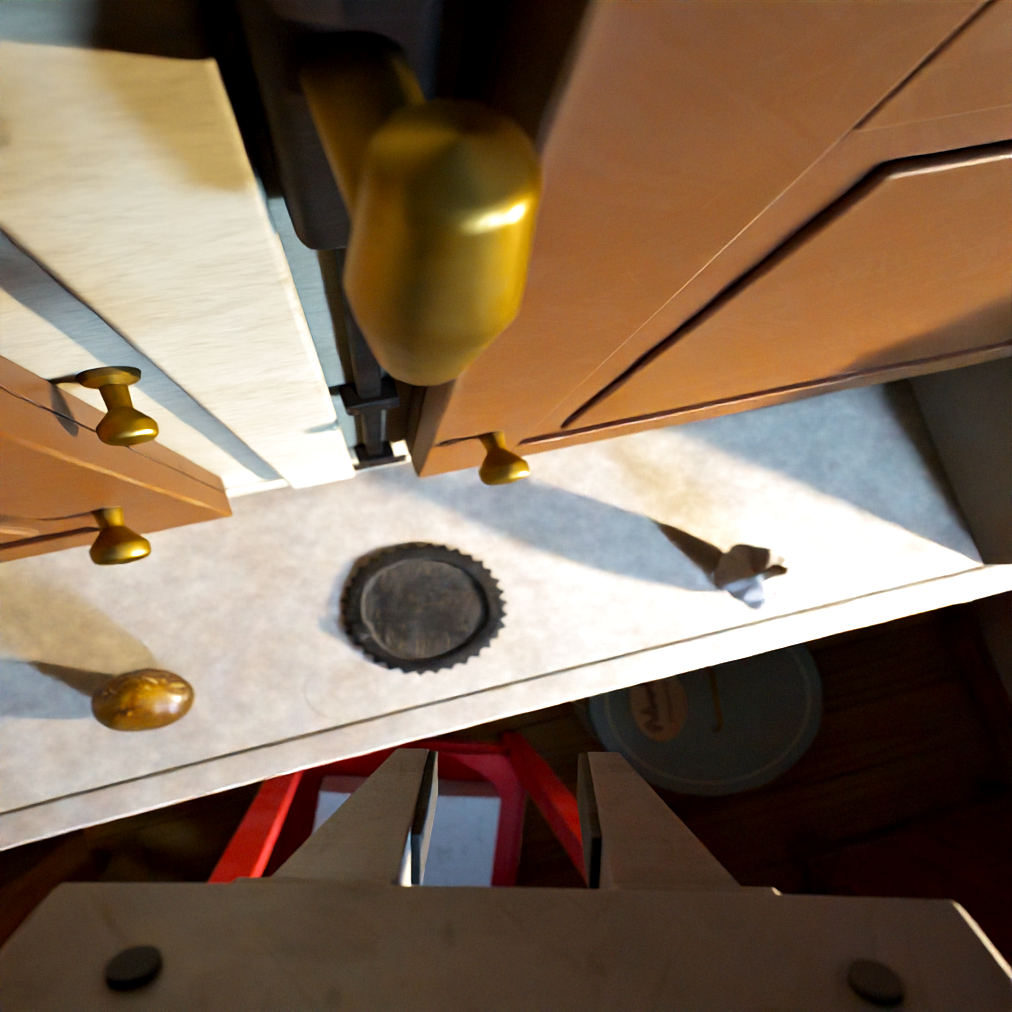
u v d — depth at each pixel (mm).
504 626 623
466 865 1245
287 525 612
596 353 251
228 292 180
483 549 630
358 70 99
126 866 1413
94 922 109
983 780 1638
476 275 82
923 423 693
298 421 335
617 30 88
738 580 614
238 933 107
